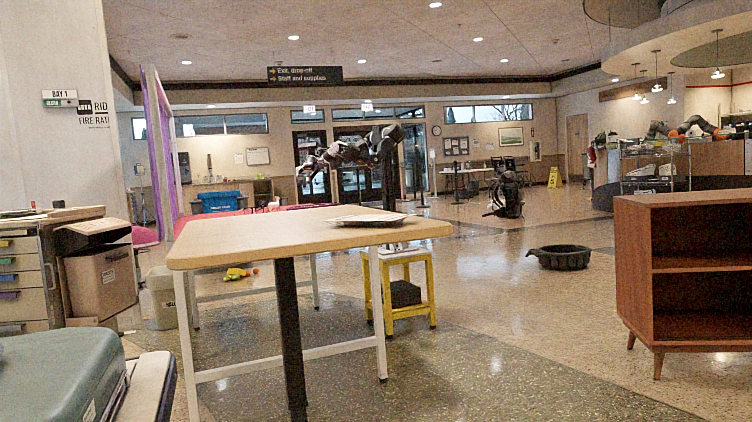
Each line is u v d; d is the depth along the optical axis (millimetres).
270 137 12822
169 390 1116
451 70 12542
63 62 3087
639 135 12764
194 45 8394
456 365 2341
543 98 15504
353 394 2123
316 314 3354
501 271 4198
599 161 7785
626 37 6704
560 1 7520
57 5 3056
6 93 2998
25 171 3058
